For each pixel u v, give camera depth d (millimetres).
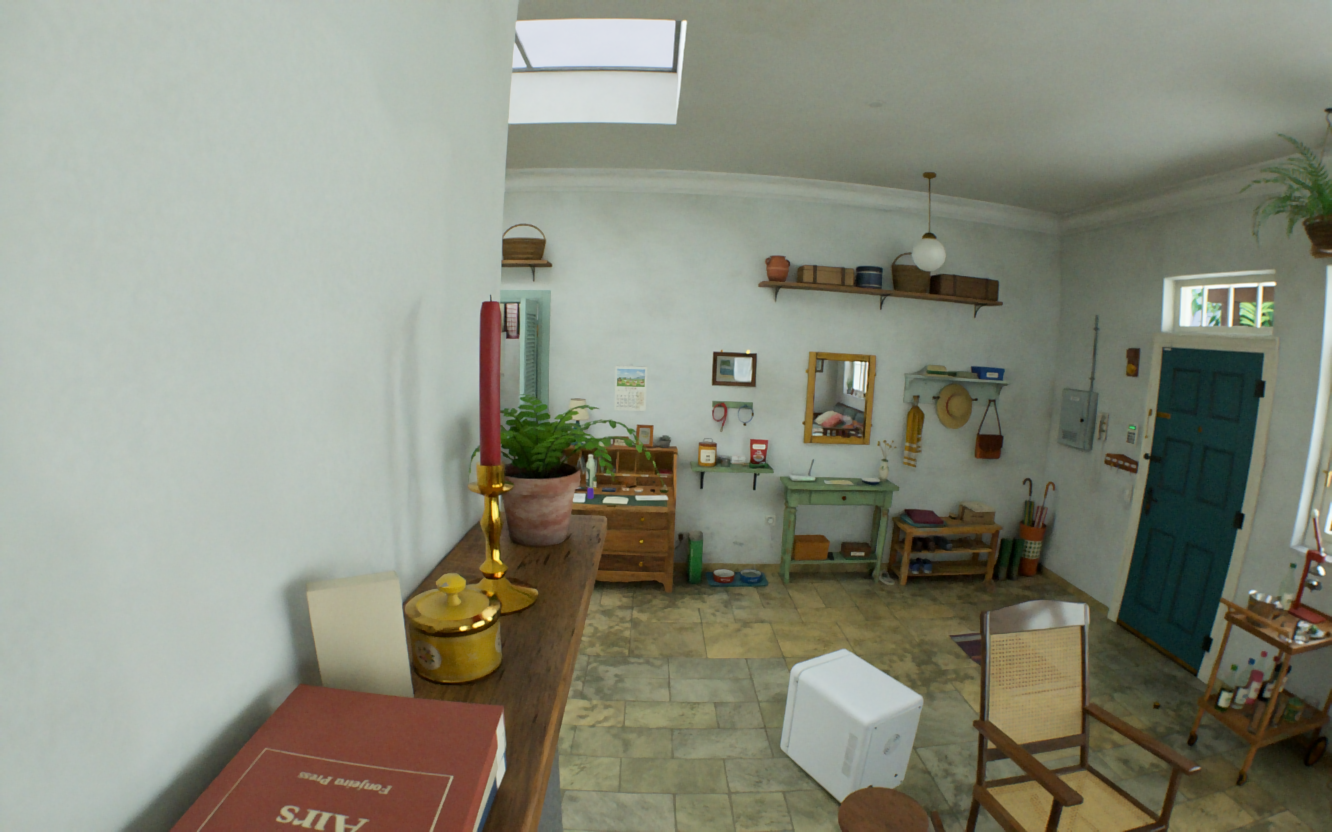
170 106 236
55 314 186
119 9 185
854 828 1572
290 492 394
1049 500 4624
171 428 269
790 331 4522
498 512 614
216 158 282
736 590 4440
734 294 4475
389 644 412
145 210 234
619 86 3152
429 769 292
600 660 3364
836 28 1964
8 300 161
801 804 2189
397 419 592
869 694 2202
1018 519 4787
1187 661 2866
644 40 2784
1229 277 2780
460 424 809
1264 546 2412
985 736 1698
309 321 412
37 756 163
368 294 509
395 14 477
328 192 418
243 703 320
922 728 2666
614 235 4398
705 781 2348
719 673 3259
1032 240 4405
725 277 4455
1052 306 4493
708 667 3324
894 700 2149
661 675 3226
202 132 265
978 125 2722
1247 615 1900
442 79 625
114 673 216
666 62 3049
